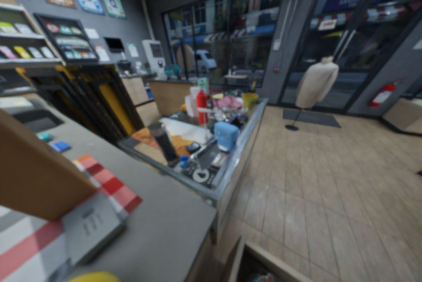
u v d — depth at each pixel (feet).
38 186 0.755
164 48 12.706
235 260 1.011
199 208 0.901
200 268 1.250
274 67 8.799
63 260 0.689
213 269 2.522
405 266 2.448
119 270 0.649
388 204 3.443
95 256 0.700
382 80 6.645
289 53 7.949
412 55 5.766
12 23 6.108
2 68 6.217
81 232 0.733
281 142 6.090
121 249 0.722
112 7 9.114
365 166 4.609
